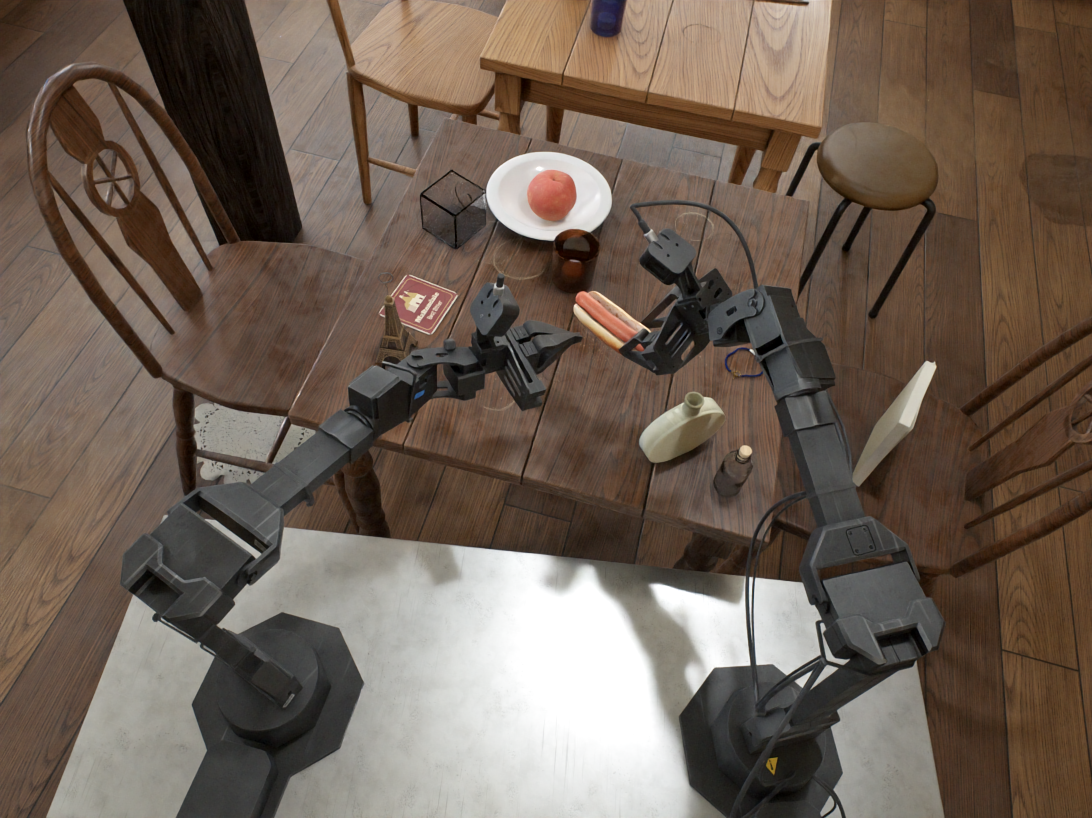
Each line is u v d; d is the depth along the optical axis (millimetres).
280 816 1004
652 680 1123
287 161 2502
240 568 713
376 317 1257
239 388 1504
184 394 1592
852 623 721
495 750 1061
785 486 1467
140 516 1837
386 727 1068
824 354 836
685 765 1067
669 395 1214
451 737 1066
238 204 2089
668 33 1725
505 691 1102
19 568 1756
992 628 1826
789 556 1888
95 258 2240
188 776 1022
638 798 1041
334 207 2409
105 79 1307
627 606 1179
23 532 1800
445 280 1308
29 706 1608
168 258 1519
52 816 990
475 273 1325
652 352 893
